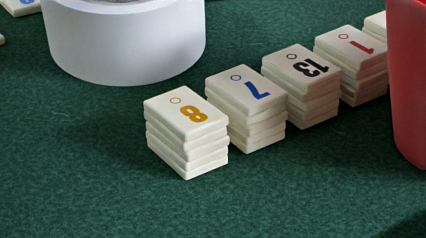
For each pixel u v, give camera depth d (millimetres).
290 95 470
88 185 433
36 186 432
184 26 501
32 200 423
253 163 450
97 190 430
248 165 448
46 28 515
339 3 597
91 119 480
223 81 455
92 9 477
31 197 425
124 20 477
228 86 452
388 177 441
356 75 478
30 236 402
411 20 387
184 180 437
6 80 511
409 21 389
